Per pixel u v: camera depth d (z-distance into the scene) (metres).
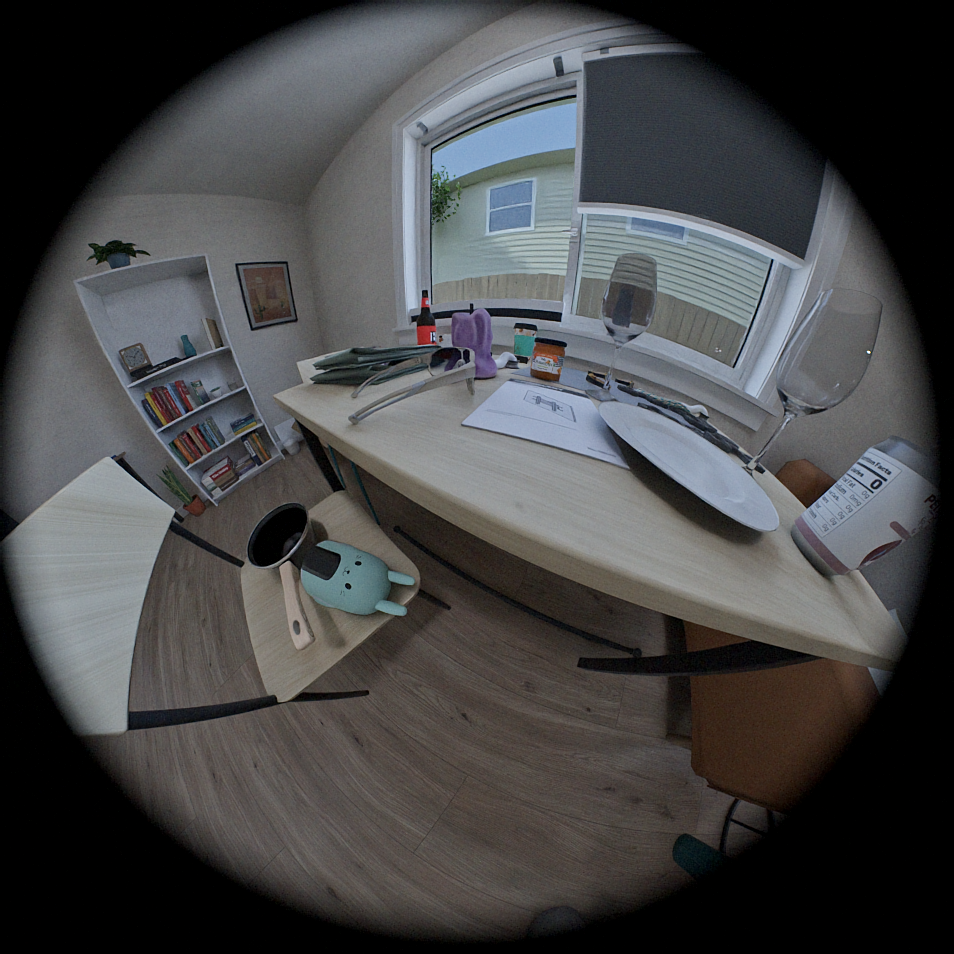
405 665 0.422
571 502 0.086
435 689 0.368
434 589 0.661
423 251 0.652
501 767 0.169
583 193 0.213
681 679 0.229
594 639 0.444
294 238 0.640
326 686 0.307
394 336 0.973
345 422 0.158
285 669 0.135
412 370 0.346
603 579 0.062
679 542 0.060
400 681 0.377
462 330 0.245
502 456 0.116
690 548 0.056
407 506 1.002
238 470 0.972
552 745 0.204
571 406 0.200
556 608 0.583
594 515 0.079
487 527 0.085
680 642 0.337
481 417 0.158
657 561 0.055
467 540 0.851
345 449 0.140
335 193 0.406
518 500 0.088
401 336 0.932
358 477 0.725
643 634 0.421
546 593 0.638
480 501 0.087
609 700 0.275
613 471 0.106
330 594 0.194
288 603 0.164
